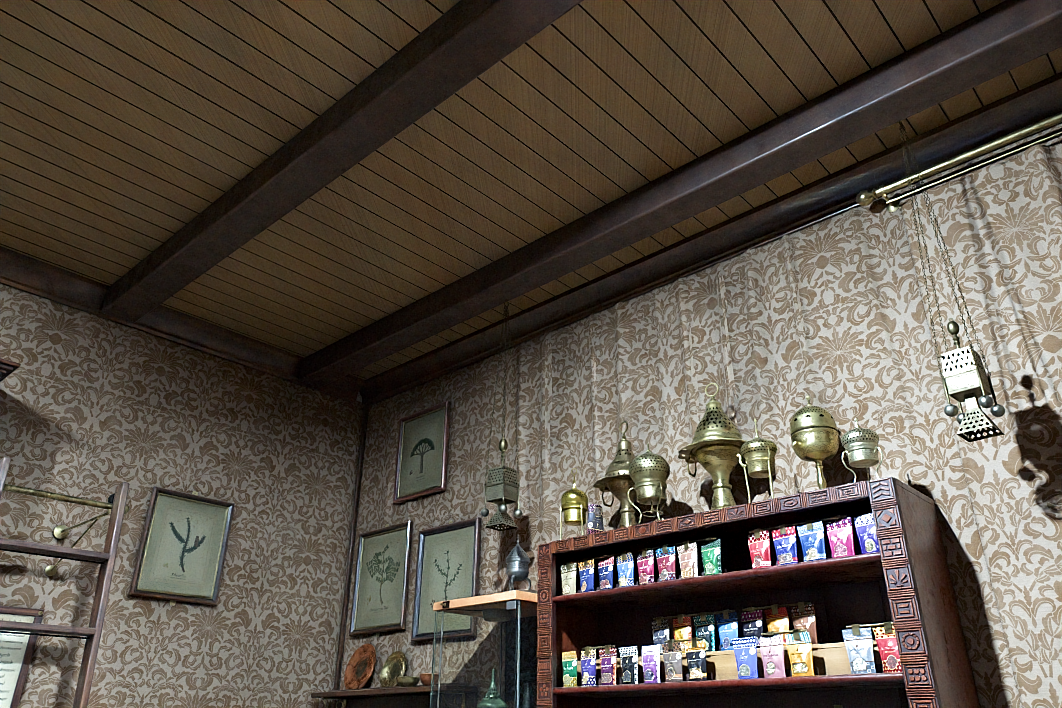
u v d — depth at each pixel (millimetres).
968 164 2535
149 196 2899
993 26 2121
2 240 3160
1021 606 2023
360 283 3448
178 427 3608
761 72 2351
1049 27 2052
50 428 3213
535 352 3638
